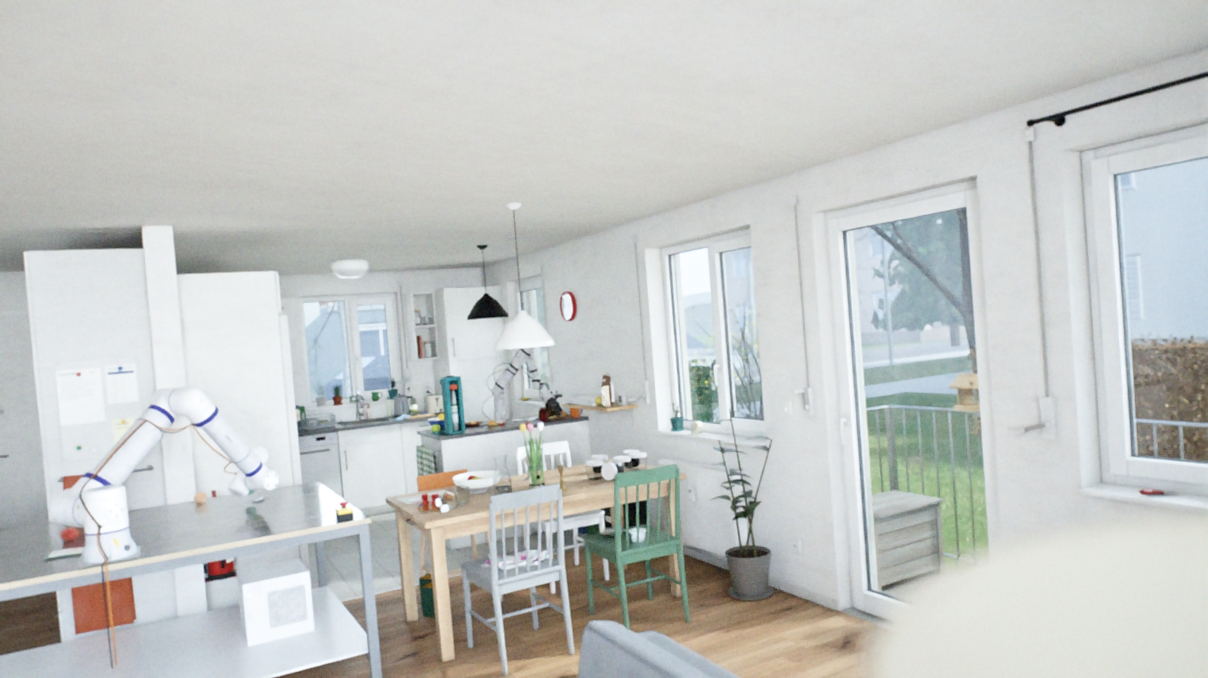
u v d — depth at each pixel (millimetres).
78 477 4281
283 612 3959
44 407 4262
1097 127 2961
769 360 4713
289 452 5081
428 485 5088
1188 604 334
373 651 3691
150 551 3349
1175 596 334
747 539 4728
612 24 2038
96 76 2100
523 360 6789
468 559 5967
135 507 4456
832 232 4282
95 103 2315
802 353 4461
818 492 4437
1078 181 3147
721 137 3412
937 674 289
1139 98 2824
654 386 5864
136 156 2947
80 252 4352
